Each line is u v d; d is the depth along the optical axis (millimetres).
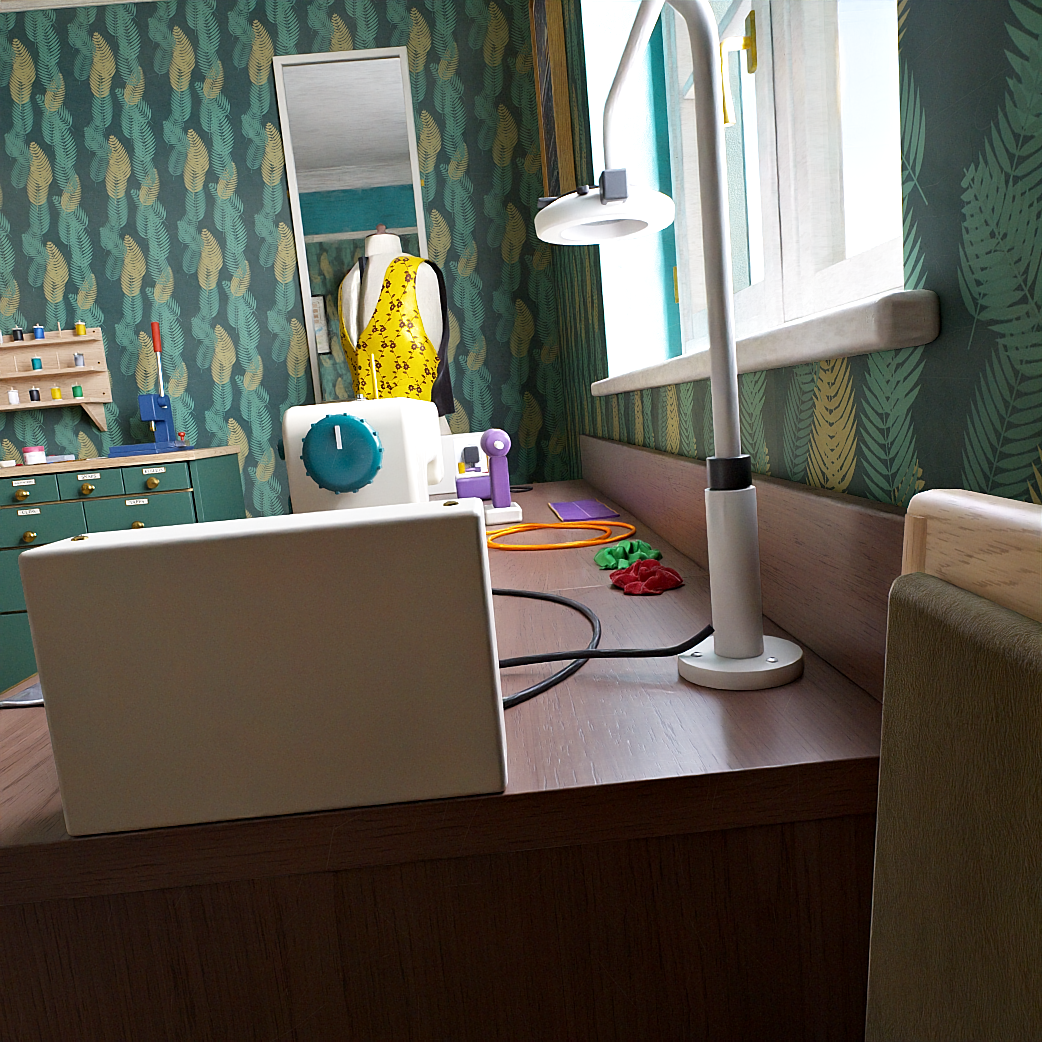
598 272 1645
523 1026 409
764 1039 415
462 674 372
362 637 368
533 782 390
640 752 413
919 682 248
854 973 412
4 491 2359
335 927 397
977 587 244
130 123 2645
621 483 1336
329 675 369
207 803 376
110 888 379
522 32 2654
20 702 579
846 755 389
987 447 391
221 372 2764
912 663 253
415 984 403
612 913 402
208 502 2462
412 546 363
